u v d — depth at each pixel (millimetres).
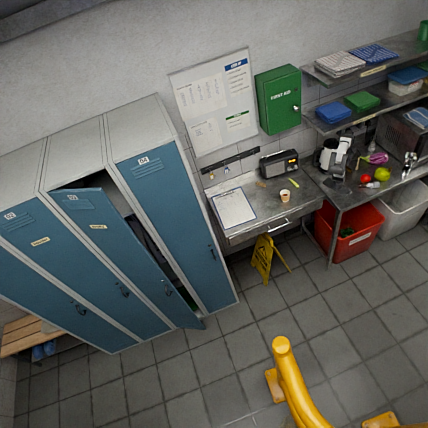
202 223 1556
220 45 1372
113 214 1159
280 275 2564
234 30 1343
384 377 1889
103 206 1125
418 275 2285
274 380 2010
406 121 1792
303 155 2106
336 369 1993
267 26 1377
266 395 1984
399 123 1814
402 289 2245
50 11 1018
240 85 1538
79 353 2470
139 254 1407
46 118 1335
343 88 1795
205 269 1890
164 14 1200
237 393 2031
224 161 1879
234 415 1943
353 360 2005
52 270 1423
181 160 1223
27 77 1186
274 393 1955
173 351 2325
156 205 1354
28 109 1278
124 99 1403
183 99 1489
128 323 2066
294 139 1966
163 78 1396
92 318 1861
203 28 1293
